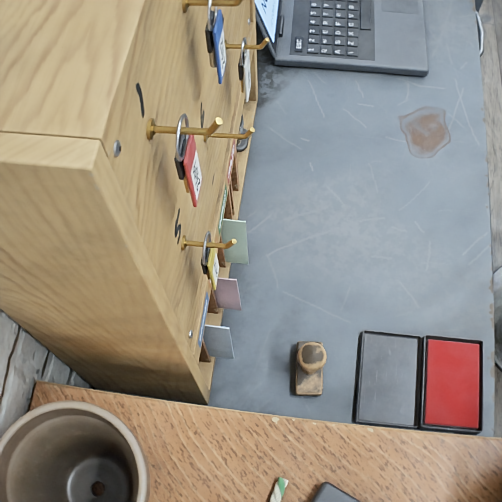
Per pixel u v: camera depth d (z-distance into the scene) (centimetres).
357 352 71.3
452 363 69.0
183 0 36.9
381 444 49.6
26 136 24.8
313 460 49.2
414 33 90.1
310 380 68.4
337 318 73.2
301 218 79.1
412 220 78.6
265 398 69.4
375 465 48.9
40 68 26.4
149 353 50.4
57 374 59.1
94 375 63.0
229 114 63.4
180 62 38.7
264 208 79.9
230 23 57.0
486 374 69.6
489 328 72.0
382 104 86.7
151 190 35.3
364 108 86.4
